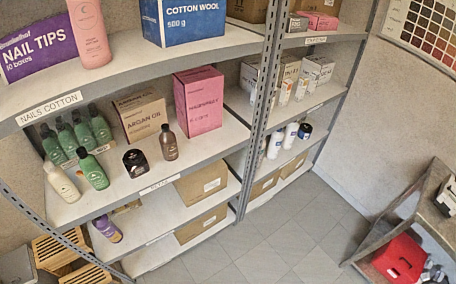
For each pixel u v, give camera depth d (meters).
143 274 1.166
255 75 1.064
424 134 0.975
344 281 1.192
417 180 1.049
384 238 0.880
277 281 1.234
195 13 0.520
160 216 1.044
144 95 0.834
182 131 0.915
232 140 0.886
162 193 1.151
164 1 0.446
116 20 0.669
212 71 0.791
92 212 0.602
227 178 1.146
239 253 1.388
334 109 1.543
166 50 0.515
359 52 1.158
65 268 1.044
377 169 1.368
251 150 0.974
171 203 1.108
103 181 0.644
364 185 1.515
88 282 0.940
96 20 0.373
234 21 0.808
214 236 1.481
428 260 0.982
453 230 0.557
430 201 0.694
